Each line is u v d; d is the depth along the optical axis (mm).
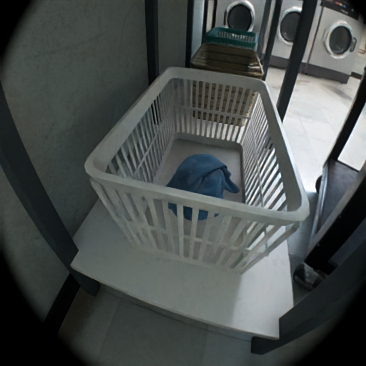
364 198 374
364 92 688
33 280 403
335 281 238
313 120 1593
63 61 417
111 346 485
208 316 390
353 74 2984
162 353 489
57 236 388
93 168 306
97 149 342
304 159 1184
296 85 2229
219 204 273
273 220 272
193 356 488
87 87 519
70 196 520
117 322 535
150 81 822
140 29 748
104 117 625
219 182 549
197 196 280
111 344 489
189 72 716
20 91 324
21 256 366
